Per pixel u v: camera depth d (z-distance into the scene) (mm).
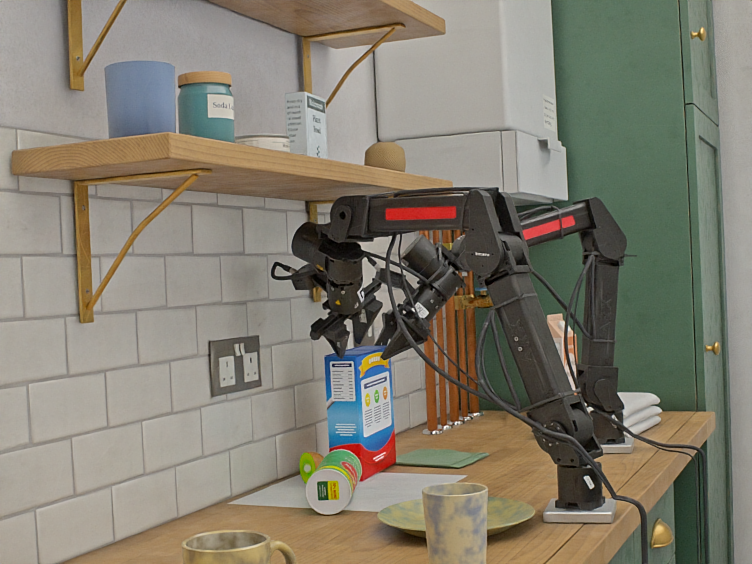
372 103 2322
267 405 1860
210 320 1706
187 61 1682
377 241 2306
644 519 1482
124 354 1504
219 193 1725
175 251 1626
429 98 2278
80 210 1410
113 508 1469
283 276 1769
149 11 1593
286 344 1930
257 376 1808
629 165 2540
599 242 1989
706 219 2680
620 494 1637
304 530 1501
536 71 2418
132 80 1288
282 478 1901
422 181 1902
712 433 2654
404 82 2299
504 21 2215
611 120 2554
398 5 1832
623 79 2540
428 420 2352
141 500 1524
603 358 2008
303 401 1978
